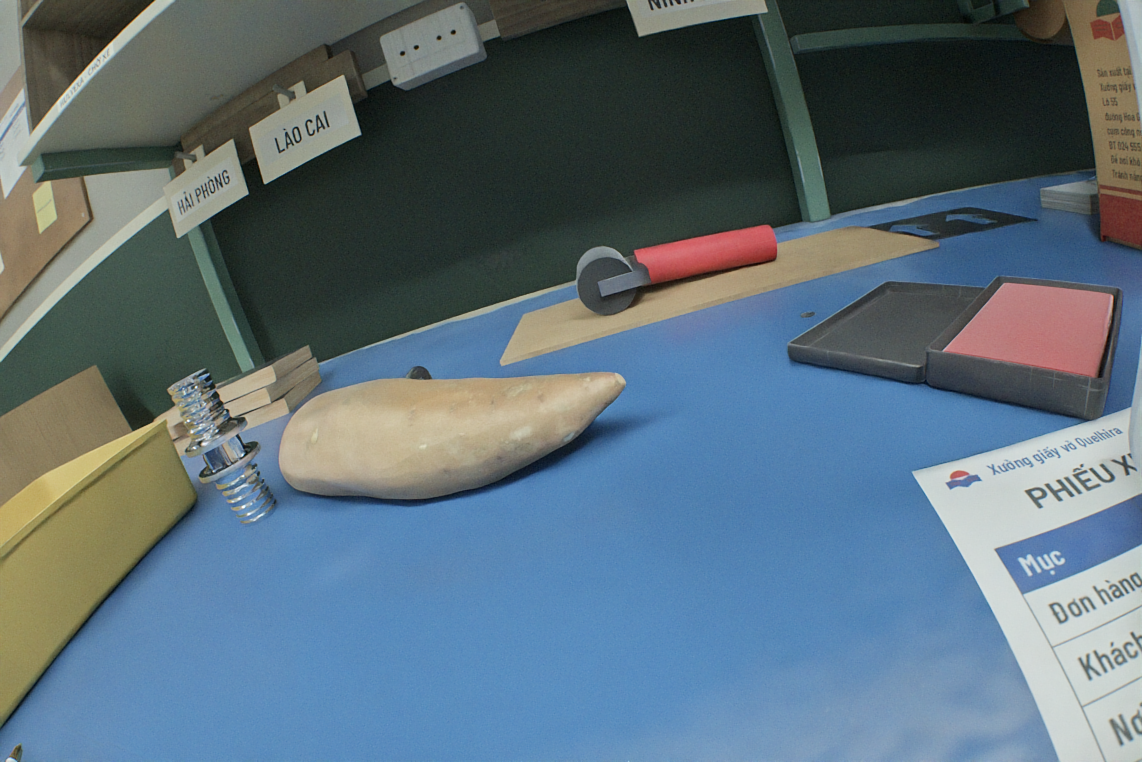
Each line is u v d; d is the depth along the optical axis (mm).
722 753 80
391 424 187
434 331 607
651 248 413
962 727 64
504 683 111
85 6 290
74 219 614
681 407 225
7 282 659
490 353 418
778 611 108
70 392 592
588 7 474
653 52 548
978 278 256
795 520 136
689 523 150
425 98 576
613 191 617
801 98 516
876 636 91
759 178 602
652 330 344
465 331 543
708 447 187
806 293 323
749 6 440
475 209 630
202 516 268
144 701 116
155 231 640
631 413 234
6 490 419
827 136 574
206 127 521
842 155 582
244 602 168
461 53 520
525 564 154
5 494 416
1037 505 101
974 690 69
